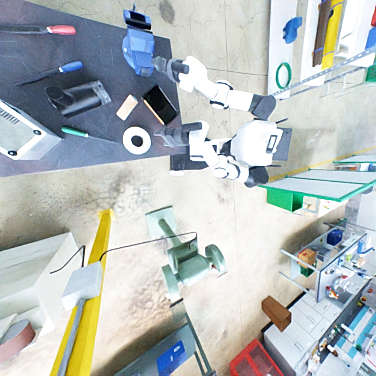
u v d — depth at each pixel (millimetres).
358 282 4820
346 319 4369
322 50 1824
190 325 2399
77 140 823
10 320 857
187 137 706
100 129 859
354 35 1522
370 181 2273
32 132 604
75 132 794
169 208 2039
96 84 745
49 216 1493
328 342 3937
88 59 785
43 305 947
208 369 1922
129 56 841
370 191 4327
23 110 714
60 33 720
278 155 922
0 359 789
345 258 3321
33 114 734
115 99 866
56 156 797
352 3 2698
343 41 2814
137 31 741
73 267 1419
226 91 854
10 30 664
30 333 854
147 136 931
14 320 874
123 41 825
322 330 3781
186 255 1218
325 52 1926
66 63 753
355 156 4332
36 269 1046
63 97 634
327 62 1933
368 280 4857
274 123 884
